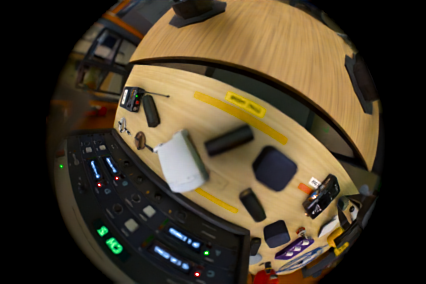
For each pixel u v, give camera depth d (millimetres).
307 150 136
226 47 158
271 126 150
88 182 80
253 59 149
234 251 120
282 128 146
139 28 528
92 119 580
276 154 116
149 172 206
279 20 104
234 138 144
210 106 171
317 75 115
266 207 164
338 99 105
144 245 74
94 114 618
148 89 202
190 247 106
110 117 880
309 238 124
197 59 187
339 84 94
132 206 119
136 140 209
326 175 125
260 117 153
